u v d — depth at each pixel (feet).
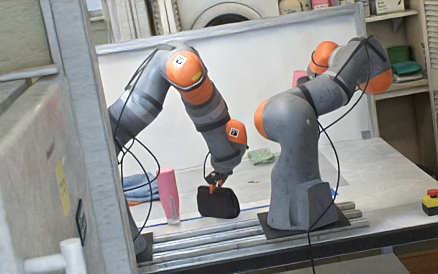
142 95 8.878
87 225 4.648
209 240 9.372
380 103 17.712
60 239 3.675
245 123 13.163
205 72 8.852
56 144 4.031
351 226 9.114
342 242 8.993
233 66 12.962
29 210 3.101
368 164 11.761
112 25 14.190
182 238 9.711
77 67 5.172
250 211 10.507
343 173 11.516
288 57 12.985
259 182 11.731
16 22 5.132
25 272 2.848
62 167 4.079
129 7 13.770
